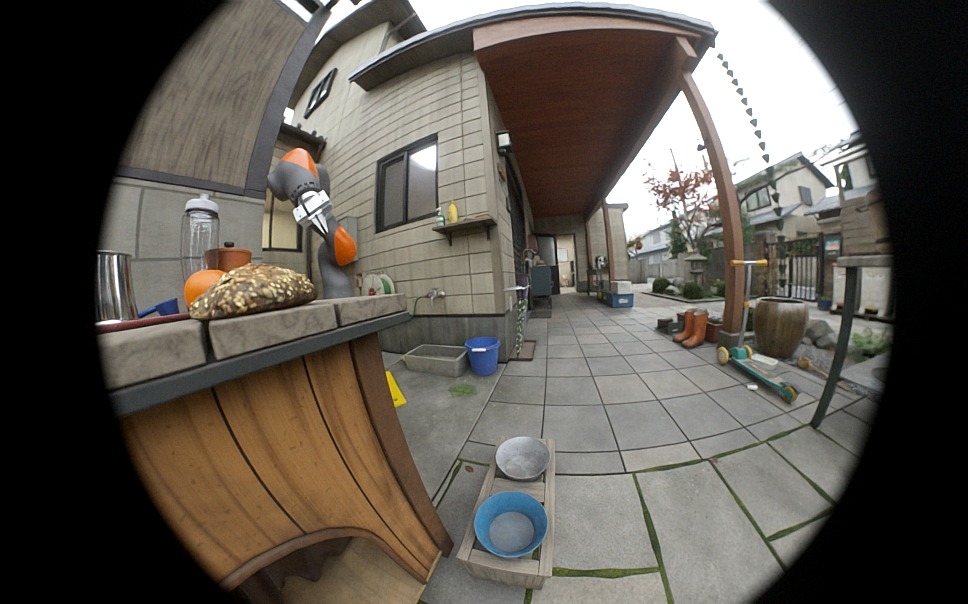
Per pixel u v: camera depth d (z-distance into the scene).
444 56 1.248
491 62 1.090
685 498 0.247
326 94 1.834
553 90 1.418
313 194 0.372
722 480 0.230
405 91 1.436
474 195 1.372
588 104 1.557
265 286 0.087
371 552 0.187
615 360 1.228
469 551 0.192
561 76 1.220
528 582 0.152
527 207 4.233
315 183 0.377
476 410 0.881
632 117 1.610
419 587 0.137
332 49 1.769
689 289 2.819
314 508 0.086
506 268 1.556
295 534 0.057
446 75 1.290
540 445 0.459
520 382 1.130
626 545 0.201
